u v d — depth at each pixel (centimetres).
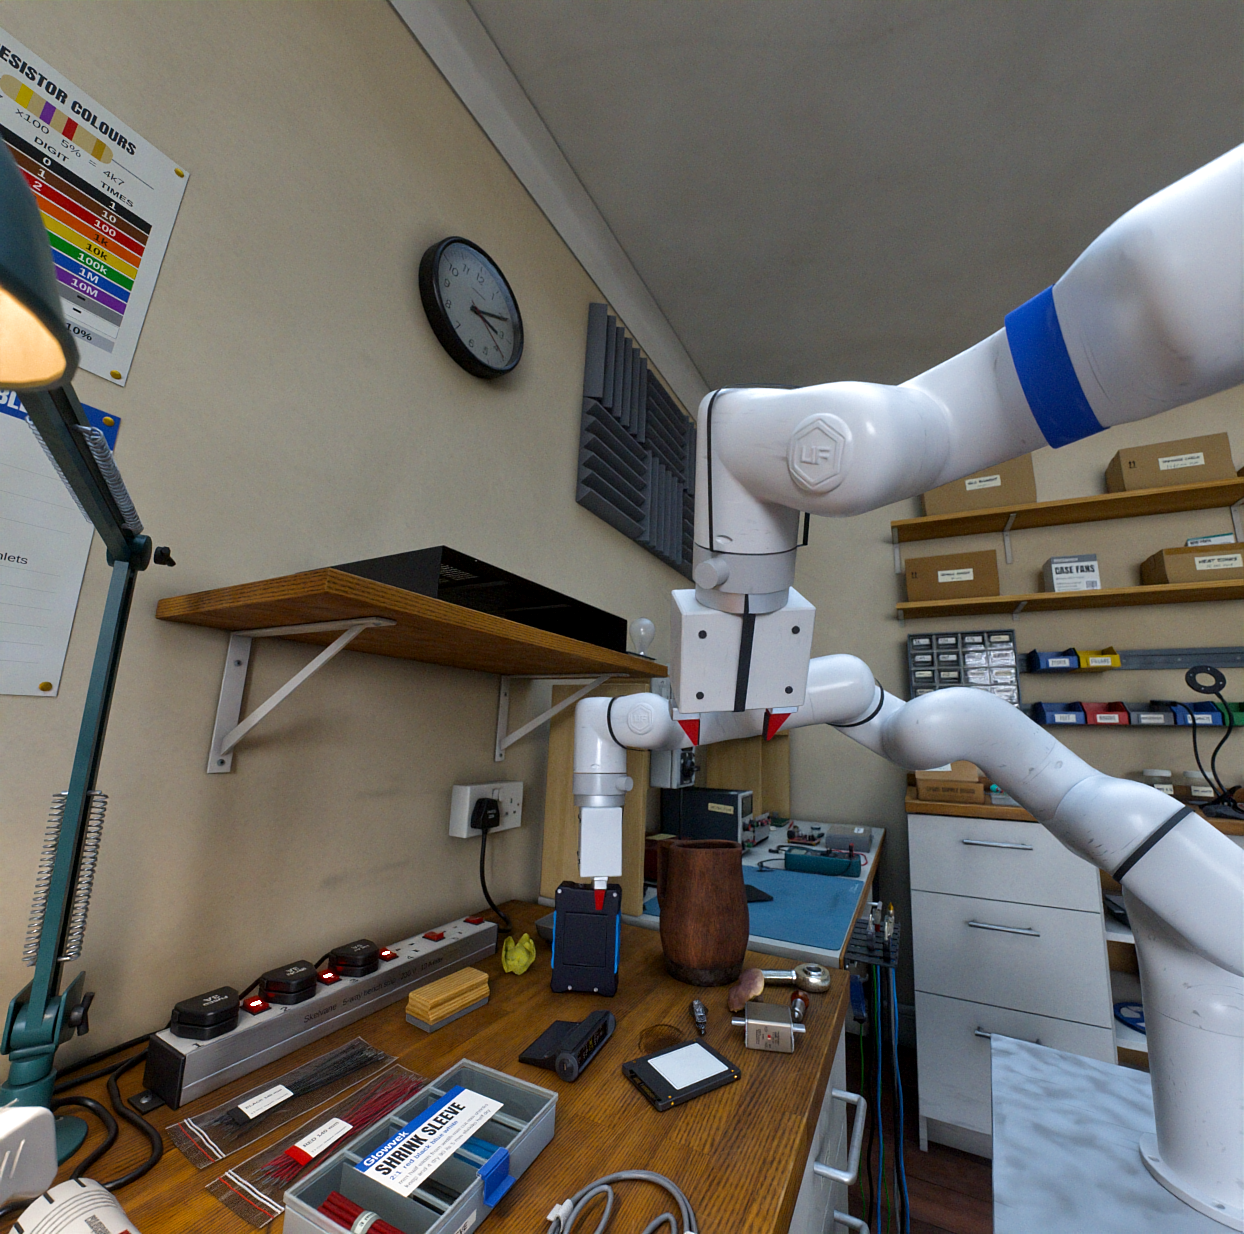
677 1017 62.2
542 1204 36.3
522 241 120.2
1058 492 193.6
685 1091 47.9
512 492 112.5
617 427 148.3
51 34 50.6
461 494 99.3
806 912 100.6
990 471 187.5
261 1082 47.3
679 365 192.9
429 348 94.0
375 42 86.1
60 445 29.9
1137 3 90.5
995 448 32.1
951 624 201.9
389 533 84.6
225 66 65.1
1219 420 175.2
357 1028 56.9
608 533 148.0
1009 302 158.8
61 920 39.5
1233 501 166.2
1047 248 139.9
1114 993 144.3
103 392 53.5
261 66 69.2
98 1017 50.0
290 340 71.6
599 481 137.7
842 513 29.3
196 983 57.4
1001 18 93.8
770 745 219.9
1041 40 96.6
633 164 123.5
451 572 66.1
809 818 211.7
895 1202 77.9
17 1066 37.4
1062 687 182.0
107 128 54.3
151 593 56.4
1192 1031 48.6
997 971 132.7
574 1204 35.9
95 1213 28.5
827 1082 55.7
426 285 91.4
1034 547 193.9
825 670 66.4
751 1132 43.9
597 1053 54.5
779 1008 59.2
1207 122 108.0
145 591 55.9
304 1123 42.7
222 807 61.2
